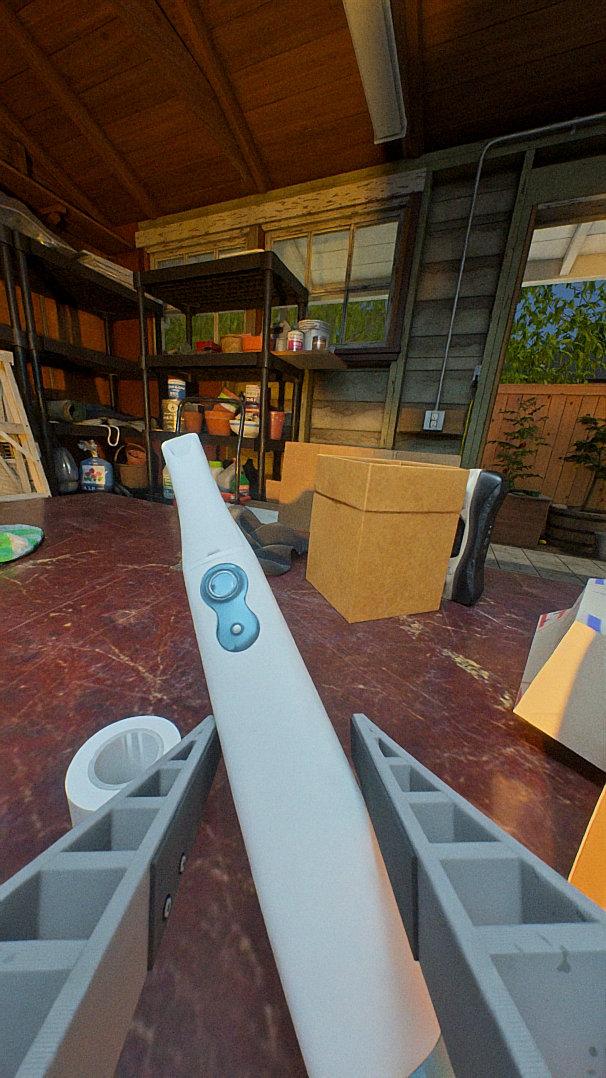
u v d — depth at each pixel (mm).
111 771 196
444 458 1059
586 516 3516
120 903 53
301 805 92
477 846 64
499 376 1743
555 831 210
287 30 1399
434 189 1743
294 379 2077
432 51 1377
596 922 50
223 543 136
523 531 3622
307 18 1357
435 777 86
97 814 72
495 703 314
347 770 100
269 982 143
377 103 1241
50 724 257
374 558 417
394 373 1942
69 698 283
